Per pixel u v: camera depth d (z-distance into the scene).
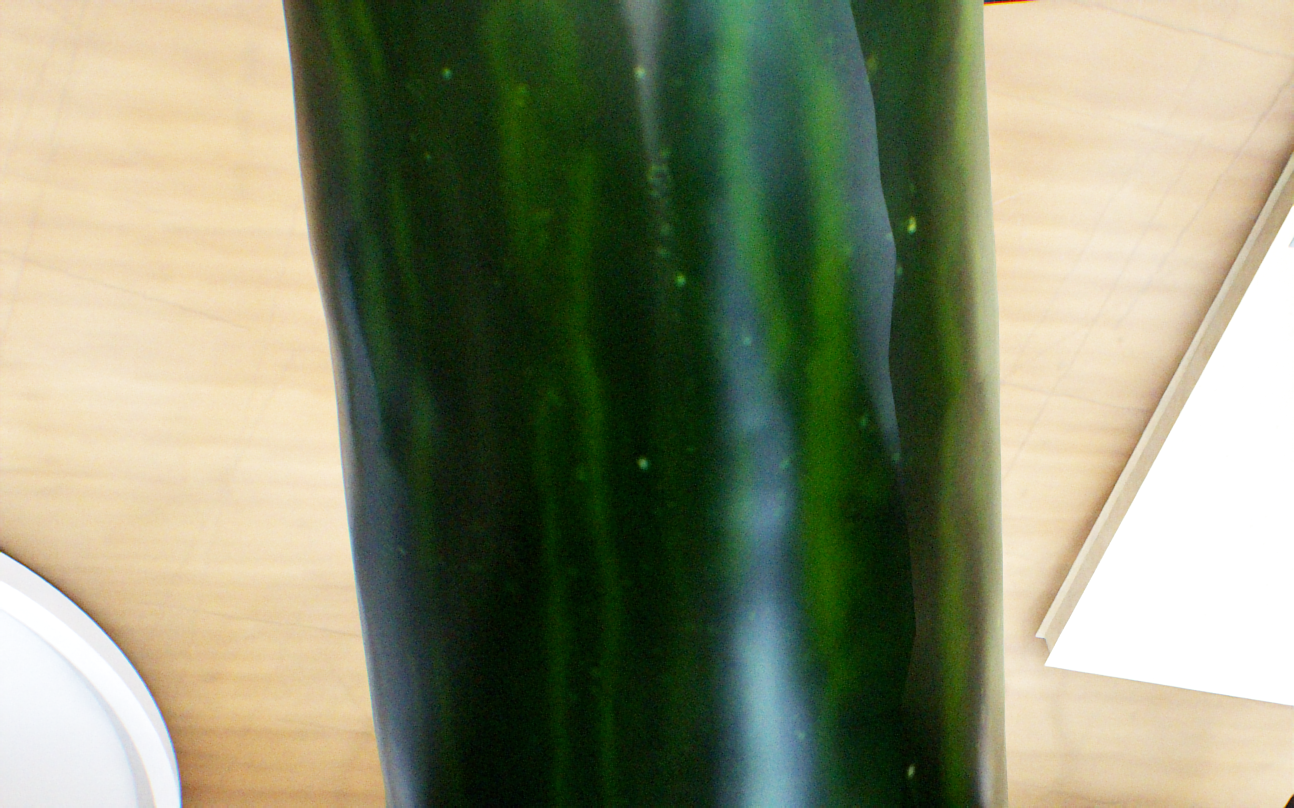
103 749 0.392
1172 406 0.385
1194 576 0.402
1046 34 0.342
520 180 0.144
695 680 0.156
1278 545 0.400
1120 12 0.342
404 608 0.163
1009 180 0.356
